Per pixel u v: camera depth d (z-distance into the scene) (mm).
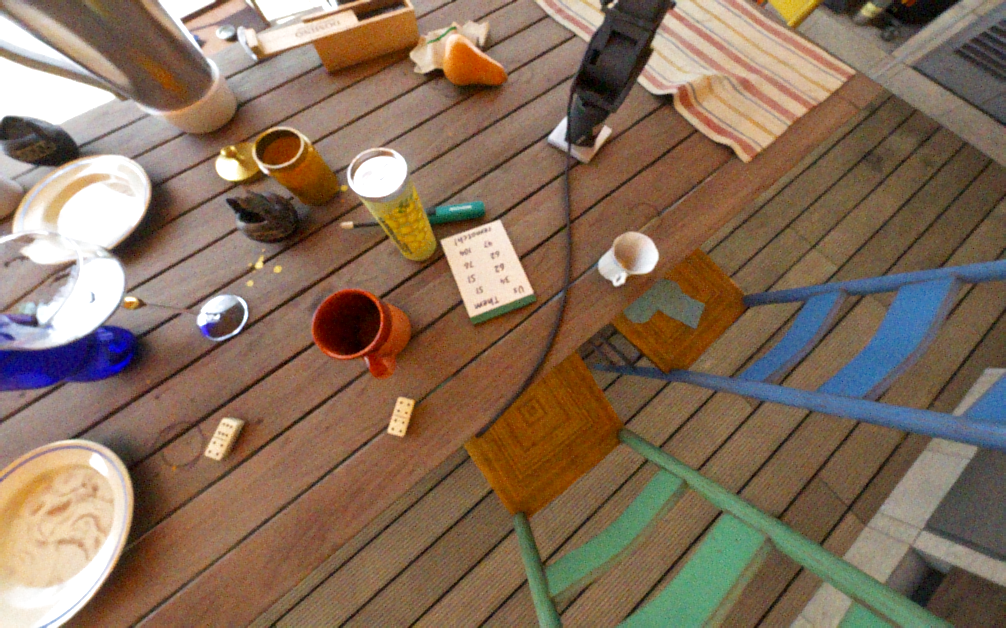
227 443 300
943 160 1342
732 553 309
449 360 339
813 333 480
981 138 1336
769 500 945
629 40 296
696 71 468
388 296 360
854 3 1465
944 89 1337
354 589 870
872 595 224
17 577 272
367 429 317
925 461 962
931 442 993
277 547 285
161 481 301
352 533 289
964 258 1201
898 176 1316
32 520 285
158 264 370
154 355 337
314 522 291
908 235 1230
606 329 1101
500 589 873
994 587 685
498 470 571
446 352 341
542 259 376
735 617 859
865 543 893
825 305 503
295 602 859
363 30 434
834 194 1285
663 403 1027
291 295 359
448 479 955
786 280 1165
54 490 293
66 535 282
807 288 554
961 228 1240
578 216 403
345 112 443
